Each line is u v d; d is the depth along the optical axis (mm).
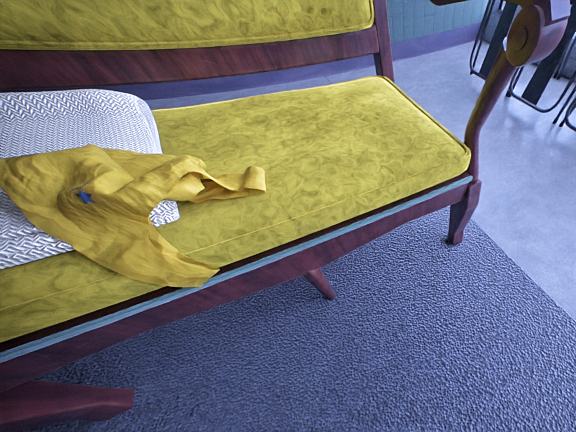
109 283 377
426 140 574
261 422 608
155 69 611
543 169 1191
